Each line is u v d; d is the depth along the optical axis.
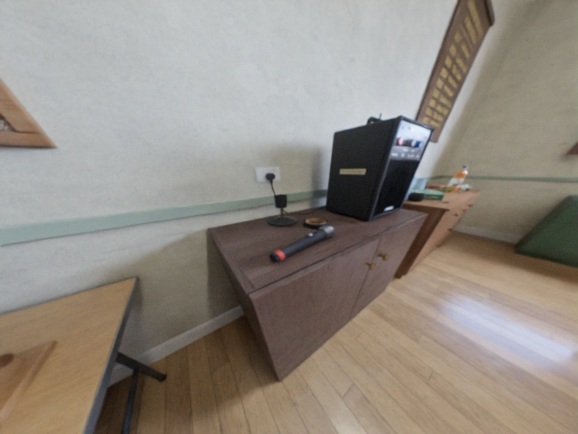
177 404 0.608
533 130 1.490
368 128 0.489
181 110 0.412
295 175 0.721
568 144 1.386
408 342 0.811
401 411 0.582
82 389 0.248
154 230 0.504
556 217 1.340
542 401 0.601
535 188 1.596
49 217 0.370
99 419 0.574
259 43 0.438
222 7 0.371
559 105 1.356
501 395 0.619
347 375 0.685
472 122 1.755
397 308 1.007
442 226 1.100
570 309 0.982
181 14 0.343
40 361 0.278
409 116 1.022
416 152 0.581
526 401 0.602
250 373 0.697
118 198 0.422
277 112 0.550
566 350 0.765
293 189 0.753
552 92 1.358
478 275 1.300
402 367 0.710
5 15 0.250
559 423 0.550
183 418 0.573
